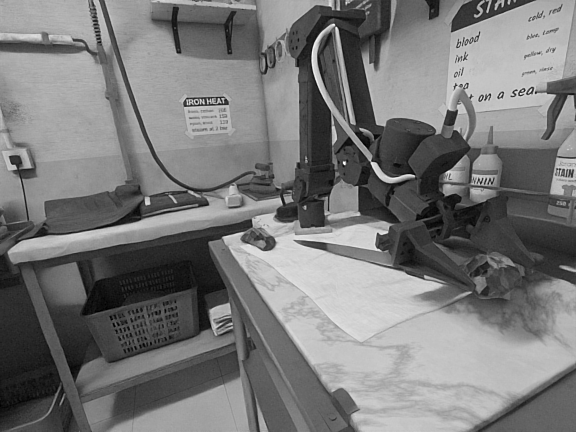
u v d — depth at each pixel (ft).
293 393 0.891
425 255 1.068
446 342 0.986
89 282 4.980
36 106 4.270
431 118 2.313
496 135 1.898
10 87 4.115
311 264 1.650
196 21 4.757
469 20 1.917
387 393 0.817
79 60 4.339
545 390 0.829
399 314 1.148
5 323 4.737
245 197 4.521
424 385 0.832
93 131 4.605
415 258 1.123
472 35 1.917
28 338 4.913
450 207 1.179
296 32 1.682
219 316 4.359
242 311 1.415
